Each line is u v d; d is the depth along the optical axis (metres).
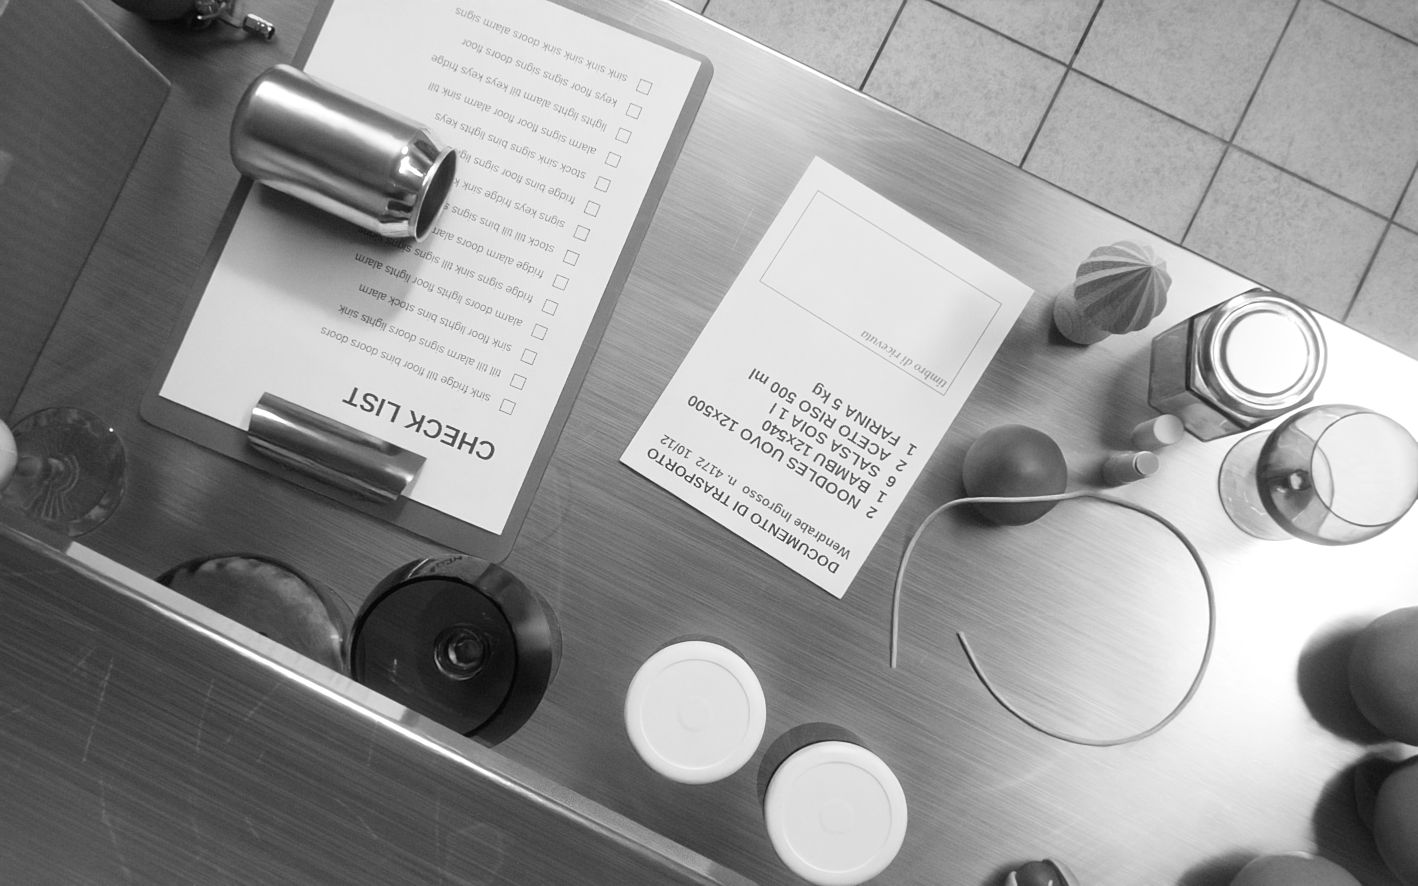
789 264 0.937
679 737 0.789
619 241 0.935
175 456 0.929
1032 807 0.915
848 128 0.946
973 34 1.852
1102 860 0.912
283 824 0.381
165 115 0.945
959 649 0.922
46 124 0.827
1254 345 0.838
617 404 0.932
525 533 0.926
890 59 1.850
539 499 0.928
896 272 0.937
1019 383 0.934
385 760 0.382
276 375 0.928
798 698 0.919
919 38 1.852
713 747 0.789
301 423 0.918
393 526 0.926
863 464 0.928
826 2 1.855
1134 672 0.921
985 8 1.855
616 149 0.940
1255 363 0.837
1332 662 0.921
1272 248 1.833
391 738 0.383
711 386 0.931
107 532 0.925
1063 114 1.845
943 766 0.916
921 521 0.927
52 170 0.854
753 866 0.911
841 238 0.938
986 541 0.926
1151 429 0.891
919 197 0.942
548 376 0.929
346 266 0.934
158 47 0.948
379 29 0.945
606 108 0.941
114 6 0.950
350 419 0.927
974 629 0.922
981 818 0.914
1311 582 0.925
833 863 0.785
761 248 0.938
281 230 0.935
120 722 0.383
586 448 0.930
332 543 0.925
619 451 0.930
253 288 0.932
